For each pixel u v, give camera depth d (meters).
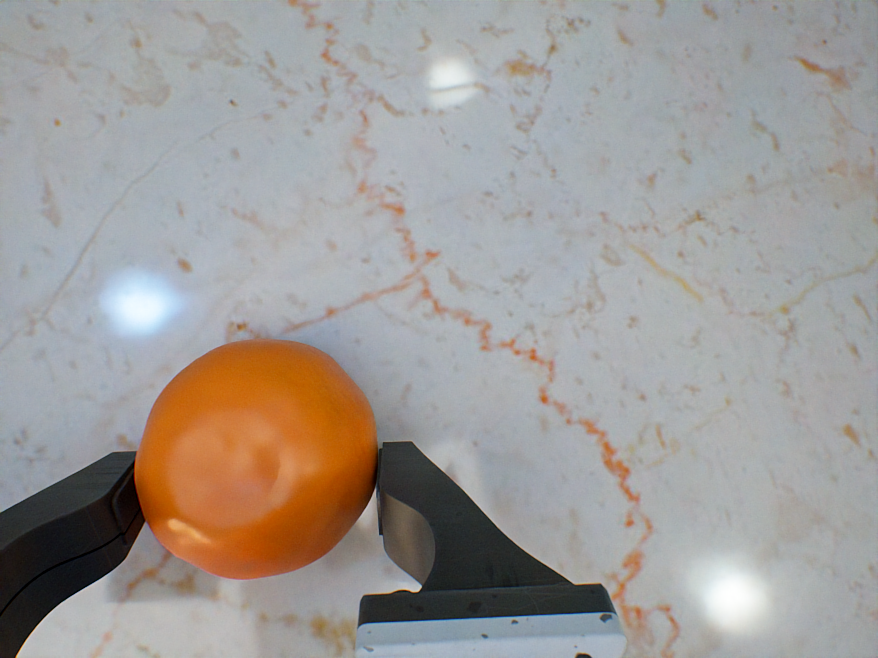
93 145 0.195
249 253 0.195
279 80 0.204
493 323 0.200
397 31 0.211
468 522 0.129
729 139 0.219
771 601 0.196
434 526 0.128
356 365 0.193
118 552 0.148
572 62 0.217
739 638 0.193
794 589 0.197
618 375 0.202
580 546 0.192
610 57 0.219
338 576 0.183
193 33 0.204
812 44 0.228
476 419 0.195
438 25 0.213
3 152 0.192
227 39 0.205
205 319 0.190
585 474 0.196
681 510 0.197
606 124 0.215
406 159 0.205
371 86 0.208
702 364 0.205
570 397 0.199
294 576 0.182
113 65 0.199
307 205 0.199
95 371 0.185
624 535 0.194
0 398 0.181
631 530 0.195
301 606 0.181
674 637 0.191
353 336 0.194
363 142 0.204
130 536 0.151
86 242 0.190
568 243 0.207
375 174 0.203
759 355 0.208
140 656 0.175
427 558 0.135
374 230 0.200
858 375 0.210
